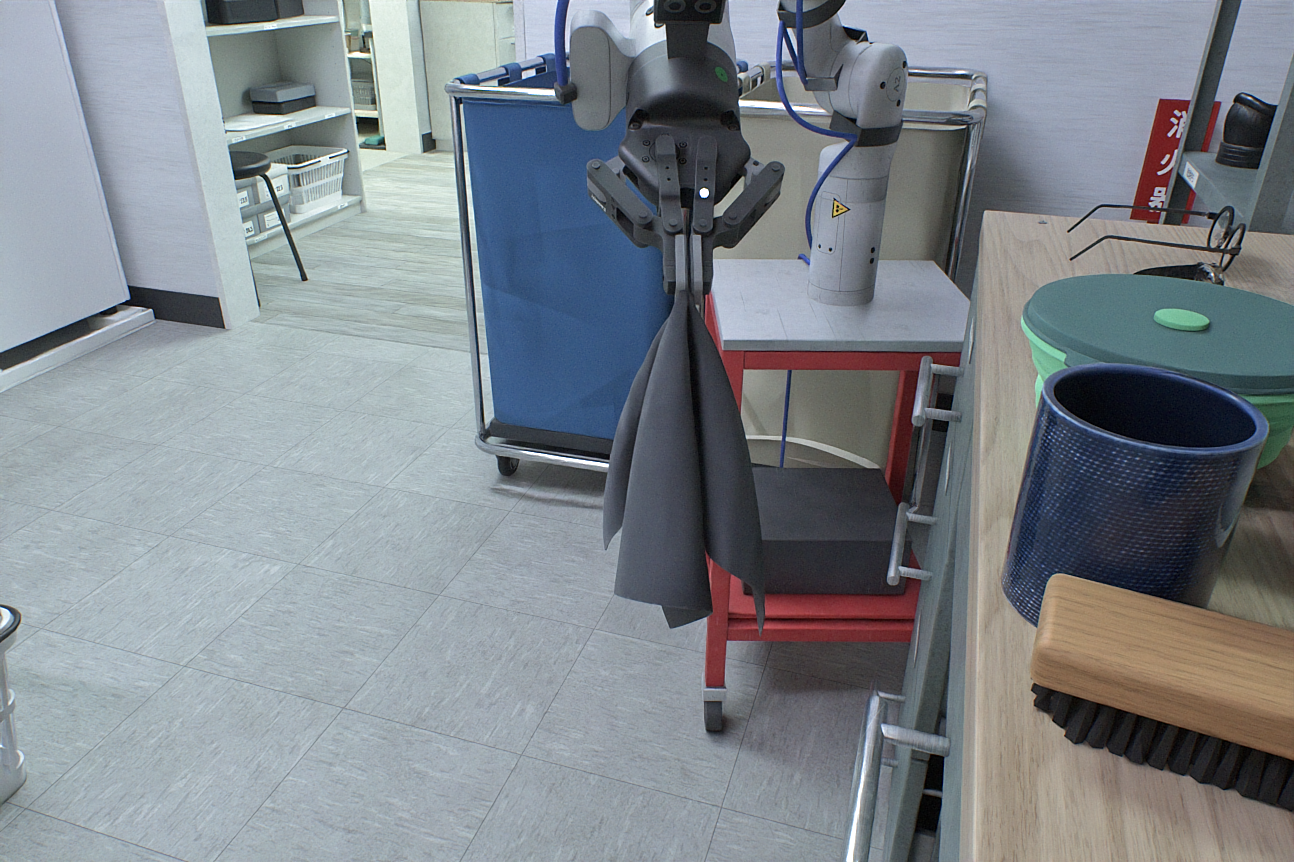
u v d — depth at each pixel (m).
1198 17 1.860
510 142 1.747
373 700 1.534
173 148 2.754
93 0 2.618
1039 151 2.052
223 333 2.954
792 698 1.546
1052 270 0.893
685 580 0.549
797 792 1.375
